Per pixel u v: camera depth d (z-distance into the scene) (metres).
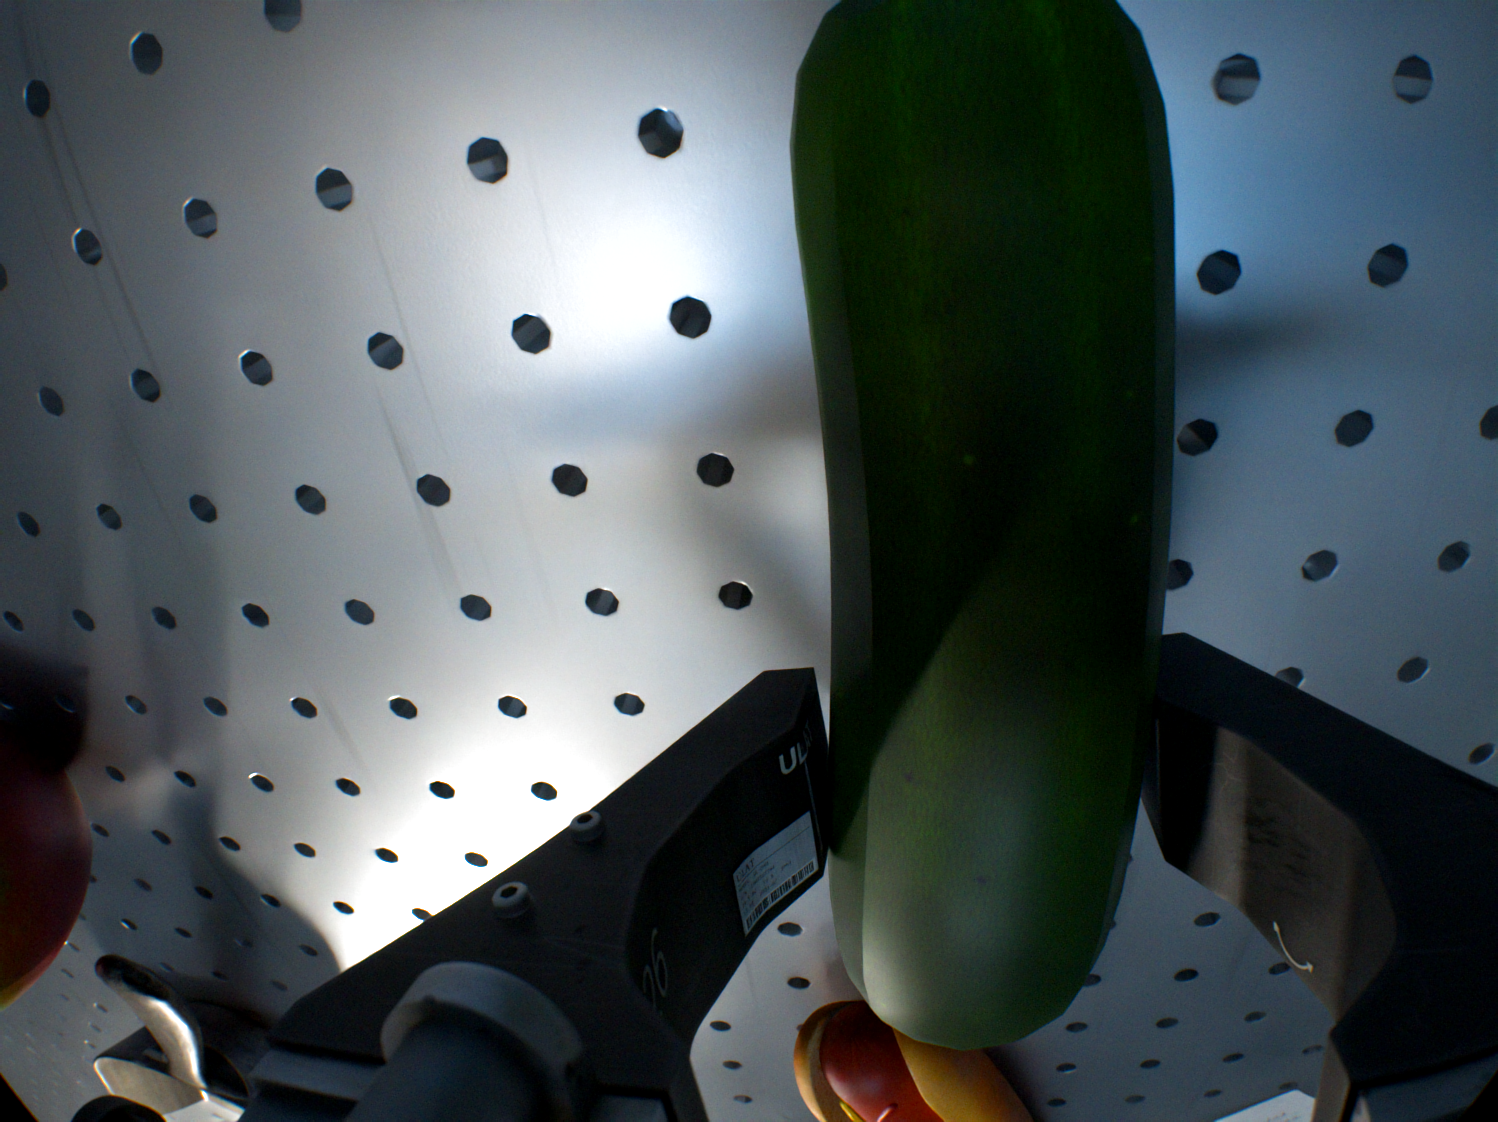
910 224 0.069
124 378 0.132
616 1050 0.062
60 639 0.169
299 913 0.216
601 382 0.124
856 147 0.069
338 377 0.128
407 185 0.111
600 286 0.116
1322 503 0.121
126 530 0.150
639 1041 0.063
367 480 0.137
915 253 0.071
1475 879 0.057
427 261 0.116
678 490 0.132
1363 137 0.094
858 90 0.068
